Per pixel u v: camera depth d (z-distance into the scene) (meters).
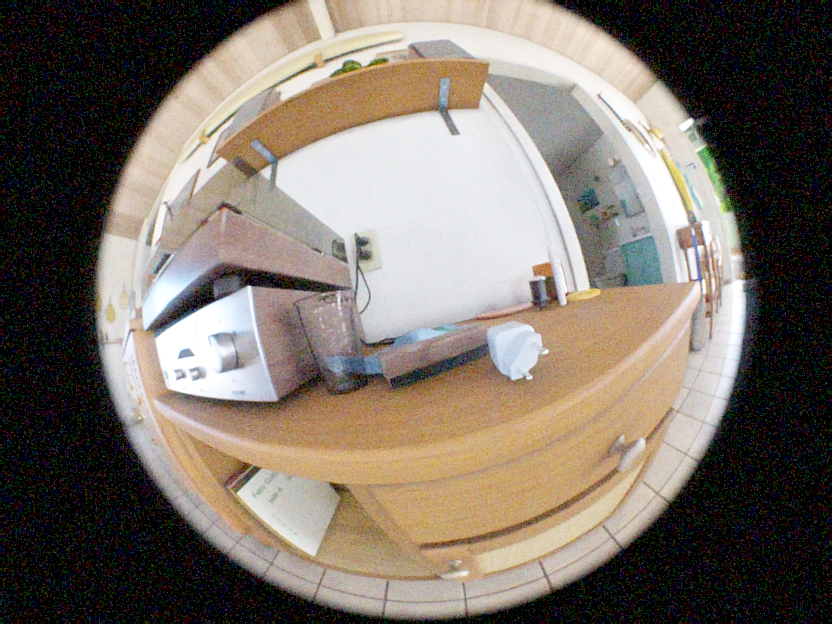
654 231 0.613
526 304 0.411
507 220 0.528
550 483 0.090
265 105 0.340
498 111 0.532
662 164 0.516
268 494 0.224
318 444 0.091
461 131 0.538
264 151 0.464
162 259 0.107
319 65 0.542
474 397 0.121
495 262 0.526
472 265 0.526
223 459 0.203
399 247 0.531
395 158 0.538
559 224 0.515
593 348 0.120
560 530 0.092
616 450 0.083
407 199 0.534
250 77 0.602
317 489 0.388
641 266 1.358
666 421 0.087
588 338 0.142
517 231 0.526
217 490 0.114
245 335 0.139
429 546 0.098
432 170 0.535
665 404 0.087
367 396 0.162
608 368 0.085
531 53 0.559
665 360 0.090
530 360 0.120
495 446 0.079
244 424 0.107
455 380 0.159
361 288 0.530
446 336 0.186
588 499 0.087
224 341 0.128
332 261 0.361
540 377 0.116
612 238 2.103
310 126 0.462
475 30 0.578
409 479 0.080
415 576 0.117
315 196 0.540
